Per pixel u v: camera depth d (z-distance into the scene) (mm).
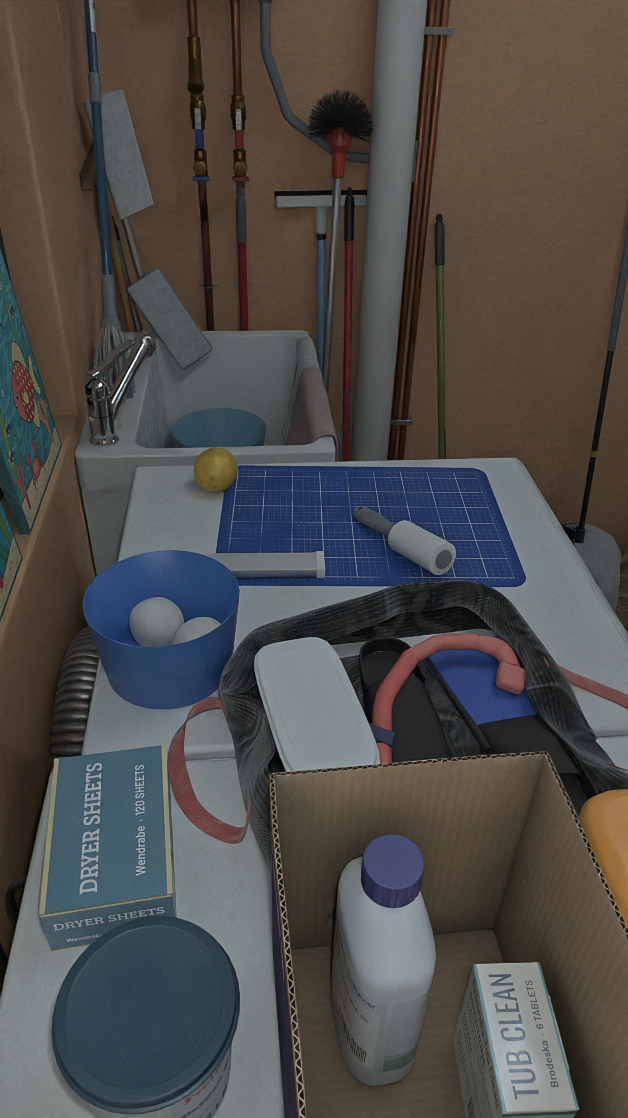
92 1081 530
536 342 2443
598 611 1145
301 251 2217
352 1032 603
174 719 958
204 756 929
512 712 973
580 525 2616
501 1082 531
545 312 2389
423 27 1843
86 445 1624
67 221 1610
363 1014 572
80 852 738
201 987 582
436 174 2131
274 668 854
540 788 612
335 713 804
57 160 1538
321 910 693
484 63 1987
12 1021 677
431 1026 678
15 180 1377
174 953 602
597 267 2322
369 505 1360
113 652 913
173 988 581
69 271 1612
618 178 2180
